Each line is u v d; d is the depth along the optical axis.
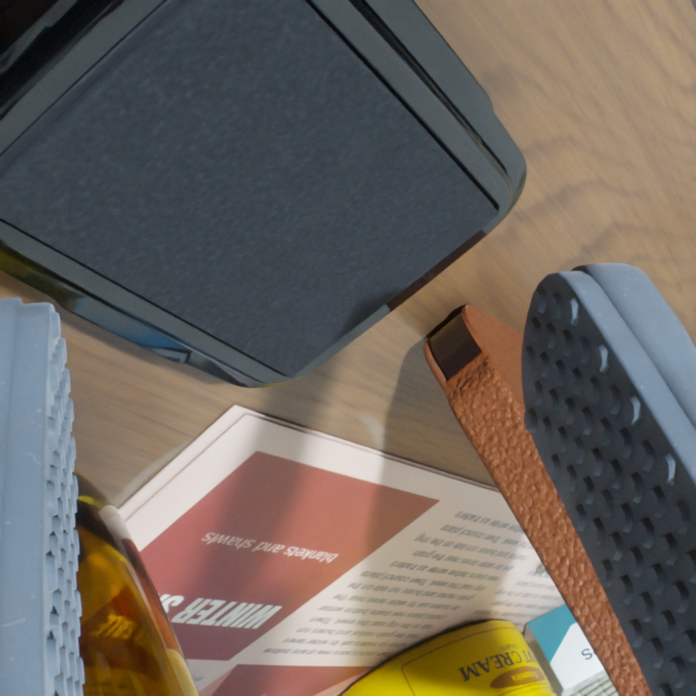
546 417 0.123
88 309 0.157
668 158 0.226
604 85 0.197
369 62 0.138
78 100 0.123
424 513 0.312
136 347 0.198
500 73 0.183
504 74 0.183
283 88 0.134
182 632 0.305
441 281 0.225
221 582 0.289
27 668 0.069
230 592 0.297
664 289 0.273
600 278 0.114
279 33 0.127
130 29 0.118
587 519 0.113
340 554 0.309
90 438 0.214
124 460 0.225
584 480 0.112
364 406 0.251
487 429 0.213
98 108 0.124
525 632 0.468
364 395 0.247
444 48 0.147
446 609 0.394
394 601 0.361
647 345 0.105
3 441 0.087
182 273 0.153
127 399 0.209
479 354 0.222
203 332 0.168
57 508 0.087
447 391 0.223
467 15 0.168
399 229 0.168
